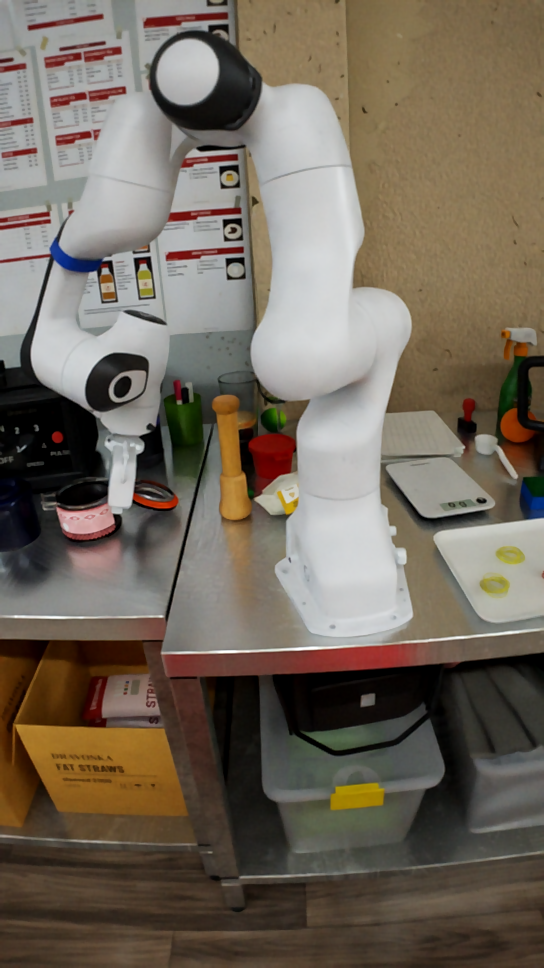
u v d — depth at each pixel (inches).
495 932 37.65
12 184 47.87
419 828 40.33
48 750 38.75
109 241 25.88
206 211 49.54
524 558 31.17
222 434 35.13
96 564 33.59
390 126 46.44
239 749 48.56
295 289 23.44
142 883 42.89
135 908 40.93
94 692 50.23
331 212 22.98
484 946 36.87
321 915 40.03
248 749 48.53
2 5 41.14
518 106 45.34
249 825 41.61
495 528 34.05
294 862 38.56
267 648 26.68
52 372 29.02
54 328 29.59
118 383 29.01
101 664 53.48
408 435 46.26
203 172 48.00
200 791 32.16
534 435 46.05
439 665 36.85
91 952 37.82
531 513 36.10
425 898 40.59
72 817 42.25
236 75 20.24
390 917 39.48
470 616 27.72
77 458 41.24
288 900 41.32
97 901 41.40
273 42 39.56
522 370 40.53
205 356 55.68
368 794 33.73
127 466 31.72
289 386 23.46
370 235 50.81
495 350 55.68
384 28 42.65
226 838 34.80
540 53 43.26
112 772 39.80
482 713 37.17
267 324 23.40
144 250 51.00
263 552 34.04
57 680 45.90
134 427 33.11
